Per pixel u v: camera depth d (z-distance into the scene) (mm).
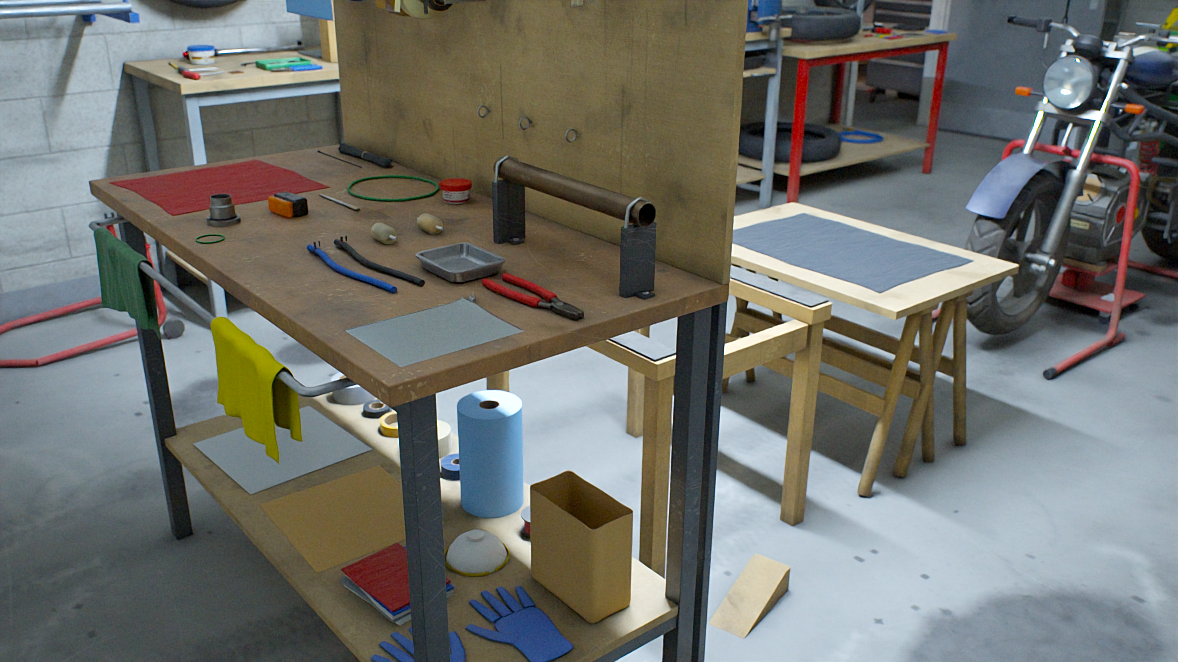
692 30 1575
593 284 1653
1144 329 3890
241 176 2263
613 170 1798
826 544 2564
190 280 4210
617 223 1824
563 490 1951
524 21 1892
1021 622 2293
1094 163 4189
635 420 3037
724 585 2405
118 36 3762
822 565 2482
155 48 3855
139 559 2475
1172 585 2424
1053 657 2187
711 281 1672
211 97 3487
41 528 2591
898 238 3031
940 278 2711
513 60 1947
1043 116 3633
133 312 1975
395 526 2116
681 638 1921
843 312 4018
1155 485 2842
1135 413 3244
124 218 2142
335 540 2068
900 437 3082
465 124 2128
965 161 6401
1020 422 3179
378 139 2434
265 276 1671
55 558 2475
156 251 4086
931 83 7278
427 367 1354
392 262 1742
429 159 2274
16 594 2346
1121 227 3908
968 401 3310
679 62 1612
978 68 6966
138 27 3796
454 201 2072
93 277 3963
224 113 4092
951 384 3426
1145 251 4770
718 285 1655
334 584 1936
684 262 1713
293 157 2436
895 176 6030
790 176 5328
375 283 1628
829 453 2987
